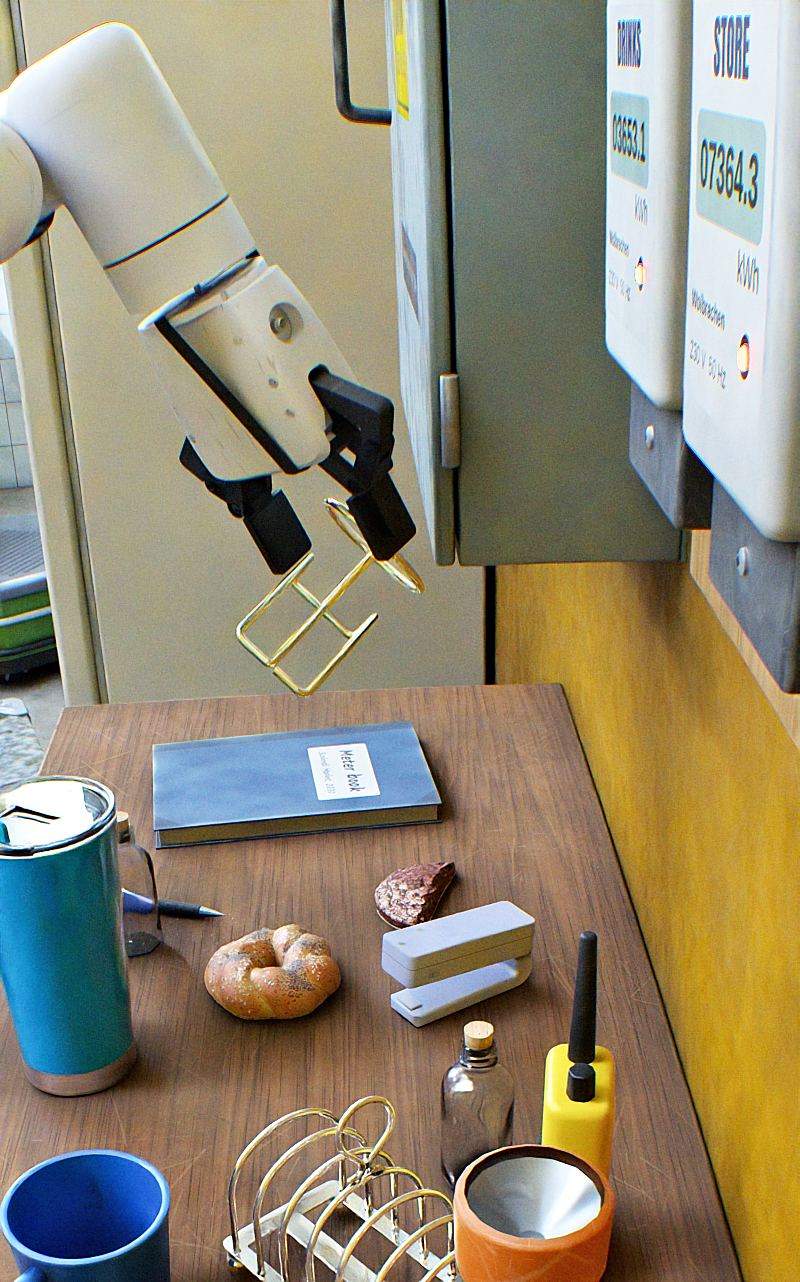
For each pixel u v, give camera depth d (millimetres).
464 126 691
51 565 2010
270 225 1726
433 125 692
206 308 715
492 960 966
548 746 1280
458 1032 959
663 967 966
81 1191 768
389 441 748
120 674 2104
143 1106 924
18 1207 742
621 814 1100
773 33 345
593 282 735
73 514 1970
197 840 1182
